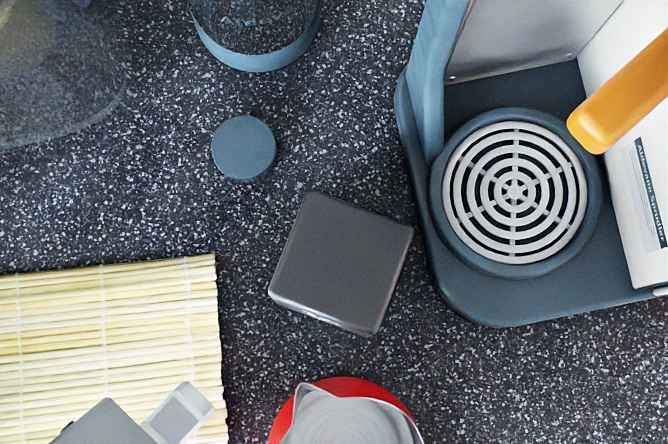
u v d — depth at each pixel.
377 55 0.681
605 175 0.647
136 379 0.645
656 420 0.652
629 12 0.547
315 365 0.656
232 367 0.656
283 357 0.657
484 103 0.653
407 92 0.653
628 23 0.552
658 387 0.655
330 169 0.671
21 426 0.643
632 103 0.224
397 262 0.596
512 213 0.640
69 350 0.649
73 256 0.664
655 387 0.655
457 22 0.490
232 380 0.655
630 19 0.548
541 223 0.638
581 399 0.654
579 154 0.639
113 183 0.670
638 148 0.575
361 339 0.658
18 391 0.646
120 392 0.644
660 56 0.226
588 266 0.640
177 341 0.648
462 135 0.638
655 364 0.657
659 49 0.226
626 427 0.652
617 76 0.226
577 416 0.652
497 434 0.651
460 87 0.654
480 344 0.658
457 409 0.653
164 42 0.682
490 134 0.650
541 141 0.644
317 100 0.677
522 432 0.651
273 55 0.640
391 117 0.676
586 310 0.639
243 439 0.650
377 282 0.595
